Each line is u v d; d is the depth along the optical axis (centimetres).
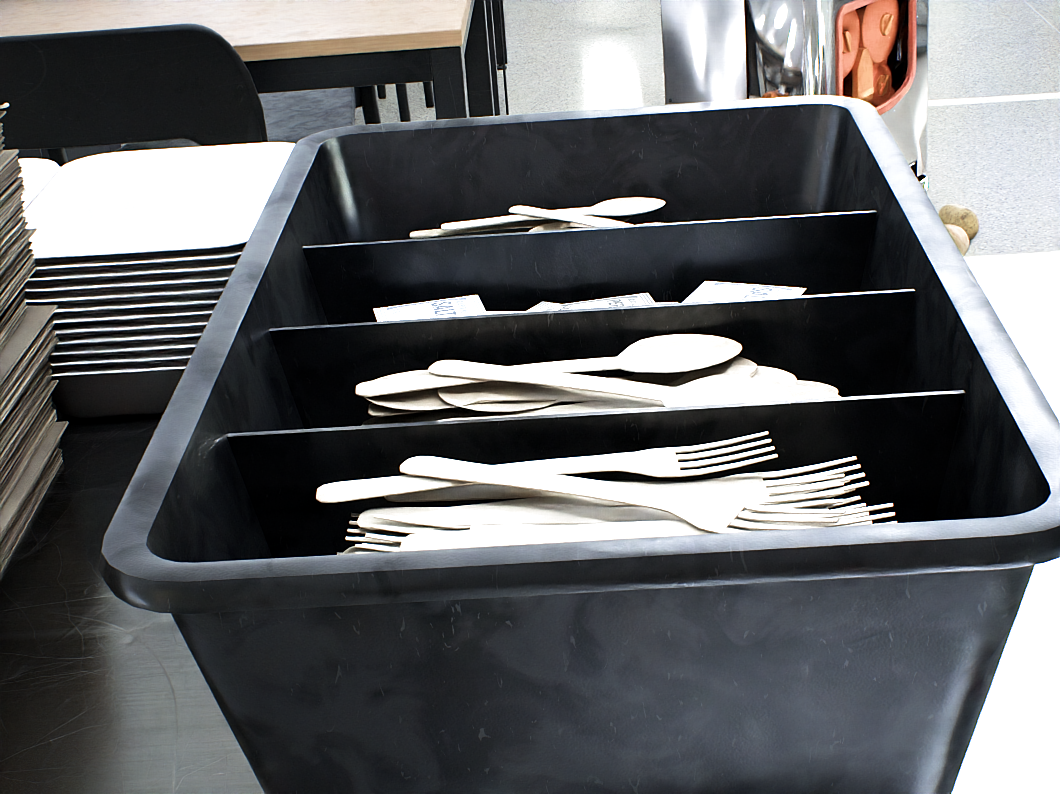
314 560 55.3
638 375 76.3
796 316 77.9
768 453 68.7
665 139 99.4
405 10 277.2
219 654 57.9
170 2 297.0
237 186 112.4
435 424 68.5
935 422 68.1
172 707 73.9
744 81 309.2
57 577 84.7
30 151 406.8
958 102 480.9
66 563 85.9
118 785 69.2
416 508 65.6
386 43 263.3
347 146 99.8
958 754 61.1
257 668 58.1
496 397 75.2
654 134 99.4
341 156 99.7
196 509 63.2
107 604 82.1
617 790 61.2
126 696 74.9
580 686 58.5
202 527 63.4
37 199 105.0
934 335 73.2
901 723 59.5
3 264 87.2
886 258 83.7
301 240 88.6
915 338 76.3
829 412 68.0
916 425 68.2
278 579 54.6
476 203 100.5
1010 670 72.0
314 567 54.8
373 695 58.7
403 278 88.9
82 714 73.9
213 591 54.7
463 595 54.7
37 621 81.1
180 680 75.8
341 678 58.3
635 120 99.3
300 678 58.3
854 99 98.4
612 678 58.3
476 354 78.8
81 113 256.3
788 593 56.3
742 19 305.0
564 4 629.4
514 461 69.0
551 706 59.0
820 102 98.8
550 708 59.1
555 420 68.3
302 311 85.3
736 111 99.0
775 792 61.3
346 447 68.9
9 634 80.2
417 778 60.9
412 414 76.3
